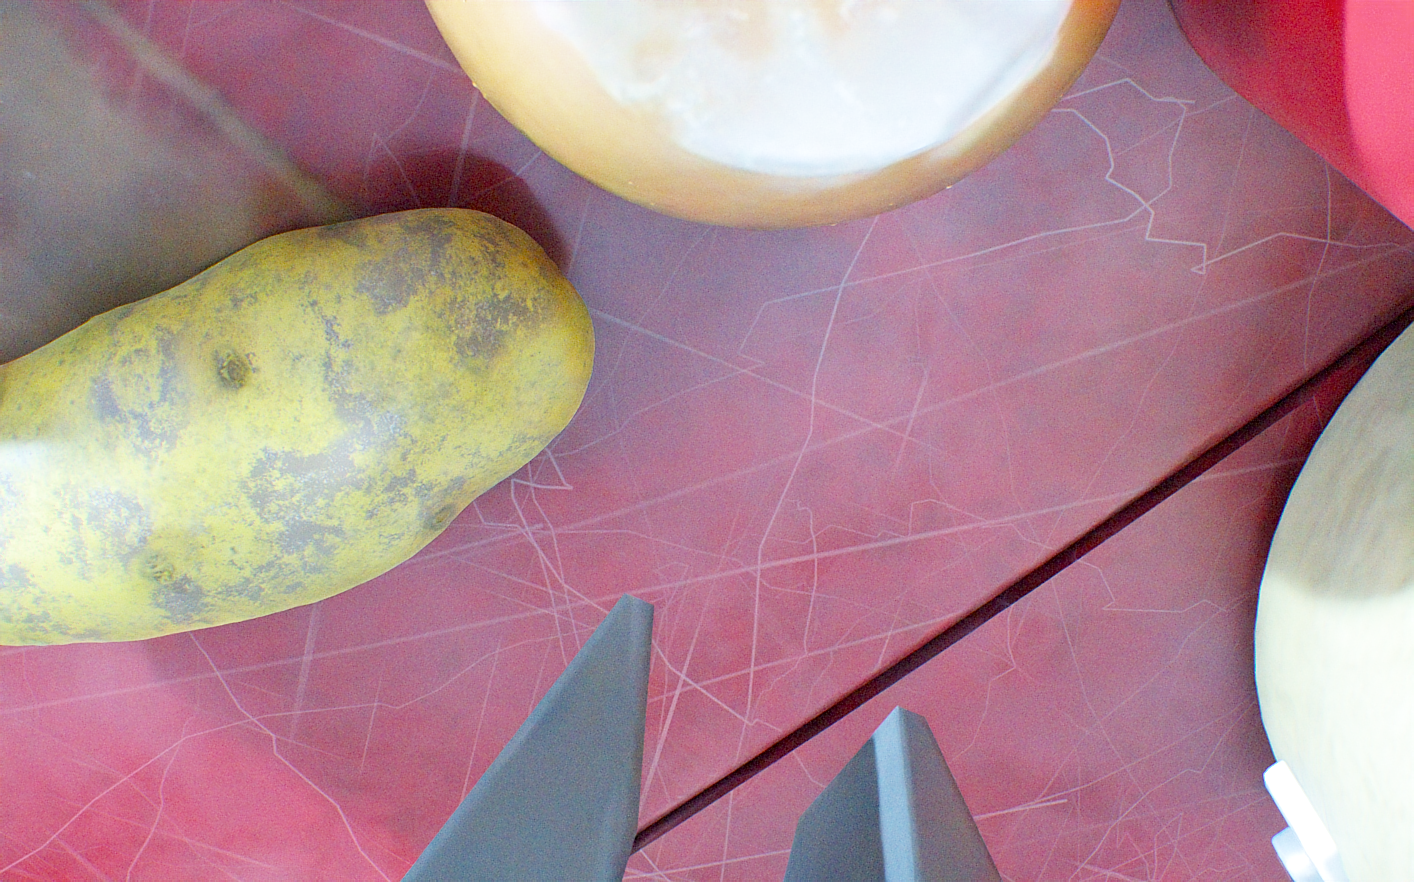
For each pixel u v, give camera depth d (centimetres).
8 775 27.5
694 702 28.2
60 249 23.8
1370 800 24.1
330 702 27.5
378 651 27.2
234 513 22.1
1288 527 27.1
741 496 26.7
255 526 22.2
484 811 6.9
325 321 21.7
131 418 21.6
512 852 6.8
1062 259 25.7
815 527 27.1
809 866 9.0
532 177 24.3
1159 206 25.5
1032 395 26.6
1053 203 25.3
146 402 21.5
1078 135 24.9
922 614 28.0
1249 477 27.6
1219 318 26.3
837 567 27.4
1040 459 27.0
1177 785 30.1
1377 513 24.9
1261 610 27.9
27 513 21.8
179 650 26.8
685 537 26.9
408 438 22.1
